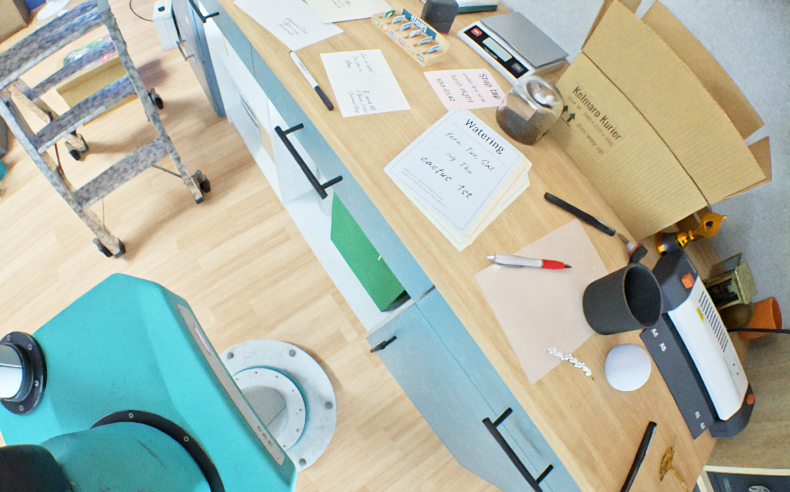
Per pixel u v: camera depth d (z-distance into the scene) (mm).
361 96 467
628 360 342
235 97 1303
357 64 493
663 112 331
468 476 1055
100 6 584
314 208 1233
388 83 488
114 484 141
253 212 1274
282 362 1055
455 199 428
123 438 175
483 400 516
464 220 419
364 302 1142
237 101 1330
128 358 249
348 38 516
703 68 370
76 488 118
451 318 459
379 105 466
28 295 940
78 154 1162
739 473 325
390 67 504
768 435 288
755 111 323
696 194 349
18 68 492
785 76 272
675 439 361
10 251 970
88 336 246
